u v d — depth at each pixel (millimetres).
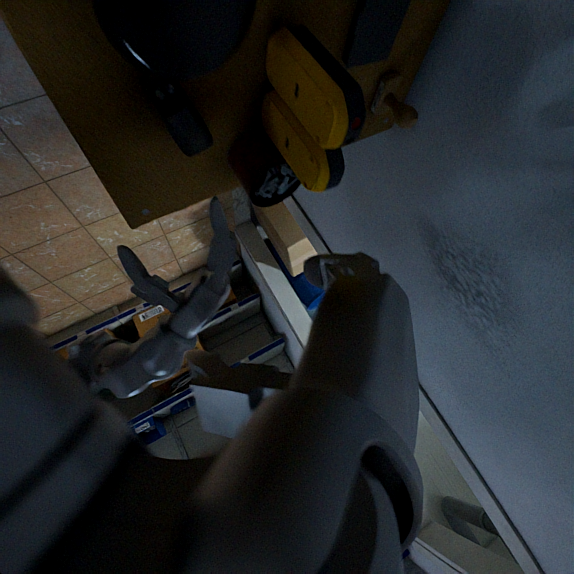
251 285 2806
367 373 109
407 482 87
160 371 391
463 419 833
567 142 385
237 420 144
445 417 908
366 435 86
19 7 220
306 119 328
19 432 62
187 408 2299
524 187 454
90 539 68
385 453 87
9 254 1512
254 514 63
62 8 234
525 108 410
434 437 2572
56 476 62
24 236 1474
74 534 68
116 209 1634
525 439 661
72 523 71
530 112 407
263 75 373
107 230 1723
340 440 82
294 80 319
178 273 2490
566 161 395
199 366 168
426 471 2467
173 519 74
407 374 128
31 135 1134
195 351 193
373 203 787
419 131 575
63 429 68
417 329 849
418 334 854
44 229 1501
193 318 374
